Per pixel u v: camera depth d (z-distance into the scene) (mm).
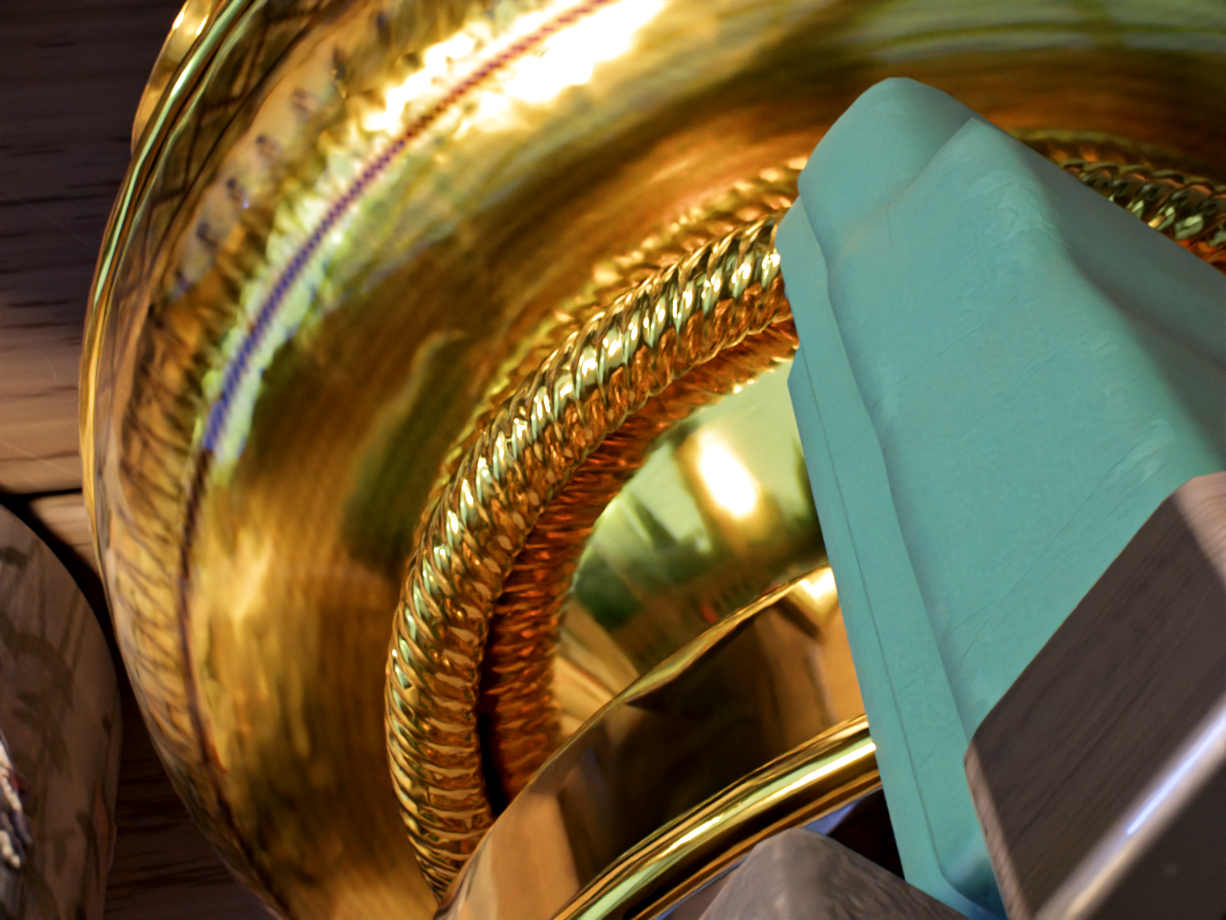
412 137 187
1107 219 101
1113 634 64
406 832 208
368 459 196
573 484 193
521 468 186
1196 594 61
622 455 191
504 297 189
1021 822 63
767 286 180
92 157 306
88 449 232
